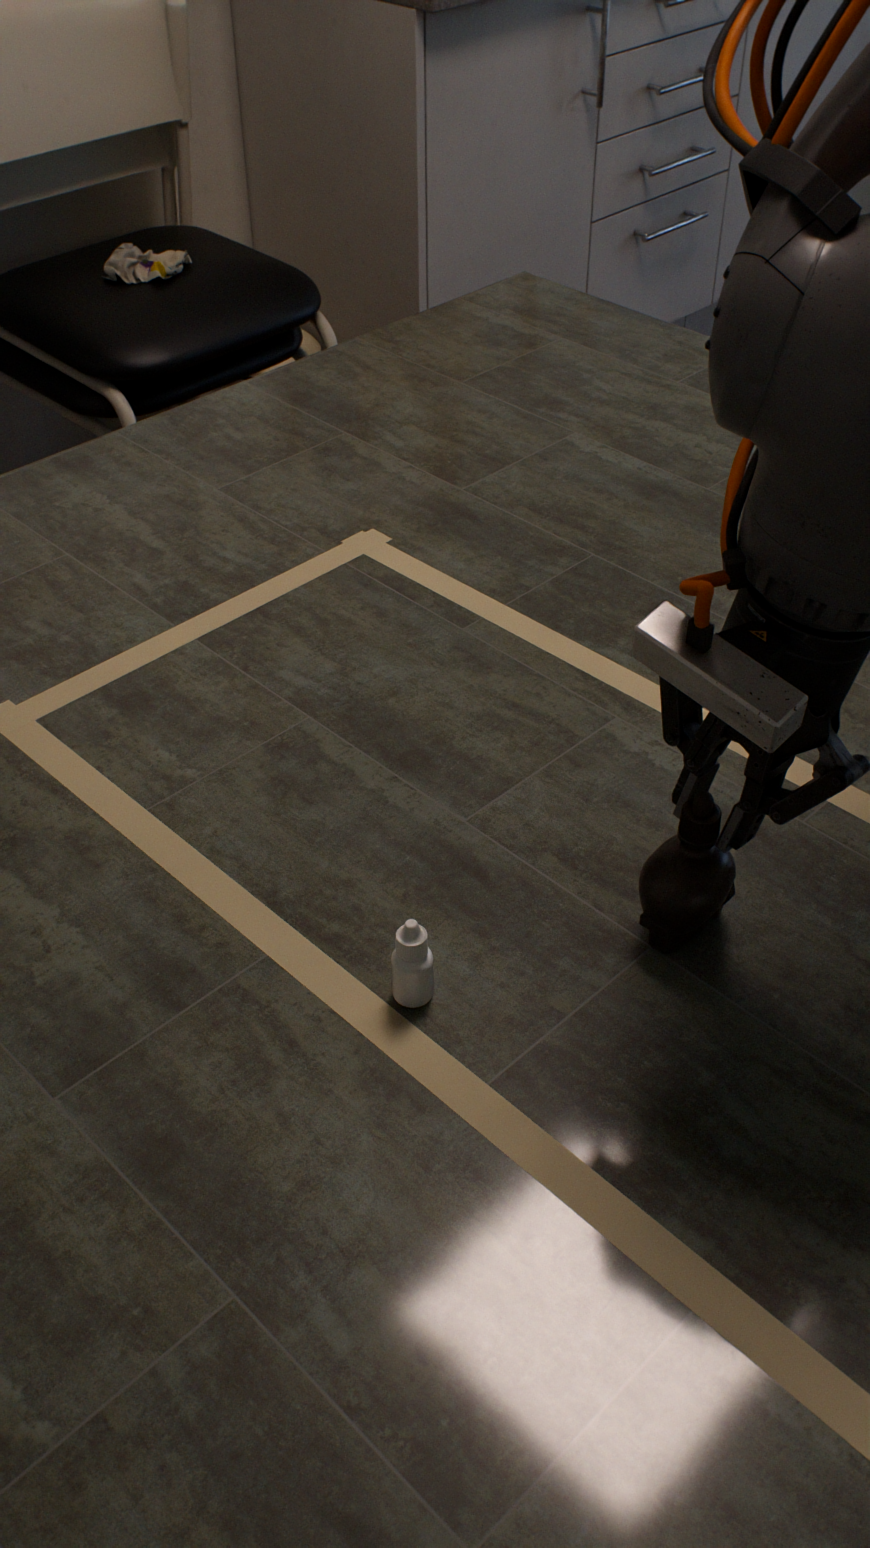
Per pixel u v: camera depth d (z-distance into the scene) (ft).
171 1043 2.650
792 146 2.063
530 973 2.779
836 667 2.321
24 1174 2.433
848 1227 2.345
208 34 7.859
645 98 8.458
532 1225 2.350
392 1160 2.448
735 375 2.027
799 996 2.730
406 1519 1.996
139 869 3.014
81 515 4.182
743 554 2.280
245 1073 2.595
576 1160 2.446
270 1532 1.984
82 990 2.752
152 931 2.873
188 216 7.739
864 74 1.980
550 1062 2.610
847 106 1.975
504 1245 2.322
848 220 1.965
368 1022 2.685
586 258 8.754
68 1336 2.207
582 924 2.881
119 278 6.767
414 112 7.239
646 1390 2.135
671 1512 2.001
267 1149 2.467
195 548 4.034
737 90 9.066
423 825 3.116
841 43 1.966
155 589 3.868
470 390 4.828
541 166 8.080
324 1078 2.585
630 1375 2.153
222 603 3.810
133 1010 2.712
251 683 3.530
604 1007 2.711
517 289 5.526
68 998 2.737
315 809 3.160
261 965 2.799
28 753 3.319
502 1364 2.167
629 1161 2.444
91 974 2.784
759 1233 2.337
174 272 6.780
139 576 3.920
